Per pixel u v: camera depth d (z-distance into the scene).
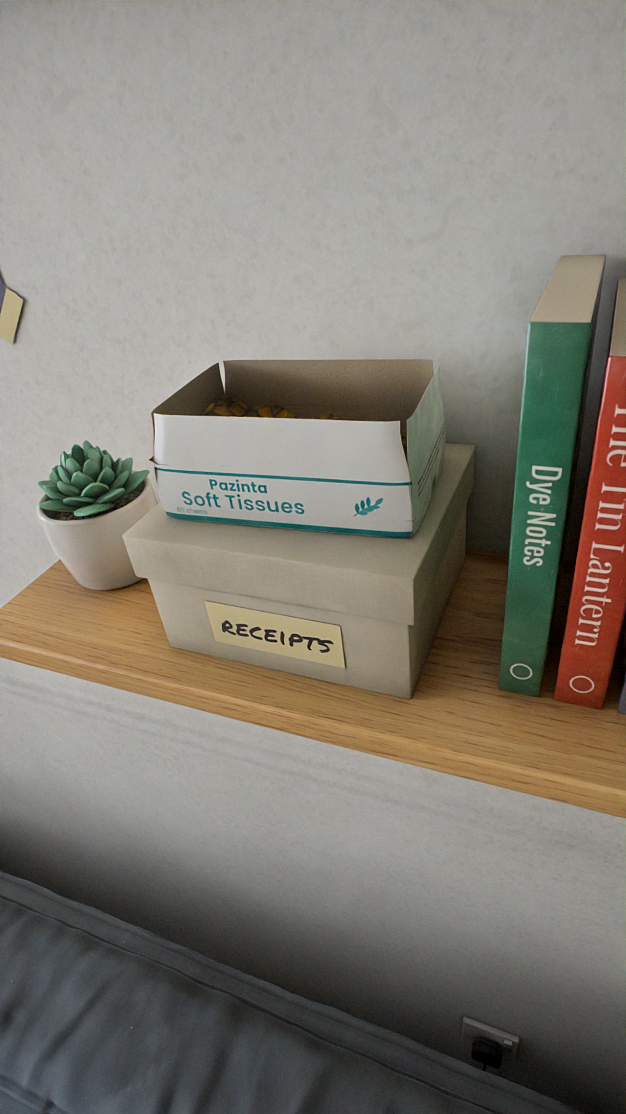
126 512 0.437
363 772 0.696
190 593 0.372
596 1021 0.841
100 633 0.430
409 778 0.671
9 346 0.526
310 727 0.355
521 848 0.671
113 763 0.924
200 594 0.369
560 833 0.632
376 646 0.340
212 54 0.345
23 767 1.069
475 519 0.457
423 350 0.399
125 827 1.054
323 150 0.353
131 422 0.525
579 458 0.403
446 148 0.331
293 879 0.928
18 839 1.322
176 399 0.361
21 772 1.086
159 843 1.039
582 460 0.403
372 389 0.383
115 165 0.402
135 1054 0.578
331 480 0.317
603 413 0.246
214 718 0.745
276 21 0.326
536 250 0.344
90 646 0.420
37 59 0.381
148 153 0.390
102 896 1.335
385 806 0.720
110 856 1.167
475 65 0.307
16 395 0.556
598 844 0.620
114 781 0.960
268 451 0.321
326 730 0.351
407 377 0.372
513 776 0.315
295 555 0.323
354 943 0.984
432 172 0.340
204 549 0.339
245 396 0.413
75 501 0.425
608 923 0.695
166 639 0.418
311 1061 0.568
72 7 0.357
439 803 0.678
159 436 0.339
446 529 0.355
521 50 0.297
